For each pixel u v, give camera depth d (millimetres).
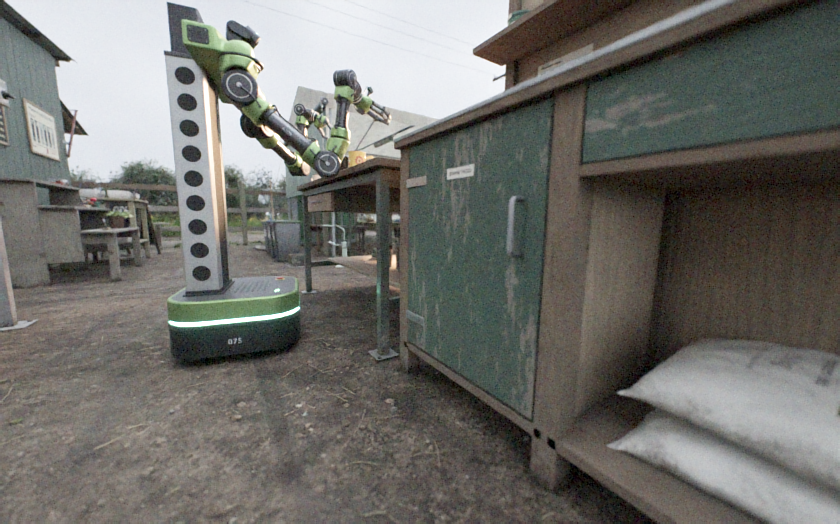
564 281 594
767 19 365
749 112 376
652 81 456
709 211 791
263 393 1009
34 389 1014
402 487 664
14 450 751
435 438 813
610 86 504
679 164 436
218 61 1099
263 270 3316
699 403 522
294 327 1328
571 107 561
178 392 1005
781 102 354
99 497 630
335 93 1199
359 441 798
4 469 695
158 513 598
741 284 751
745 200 736
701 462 519
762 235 717
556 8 937
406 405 956
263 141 1558
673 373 577
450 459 742
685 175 529
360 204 1853
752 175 519
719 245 780
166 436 805
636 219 762
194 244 1207
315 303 2068
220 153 1365
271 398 983
